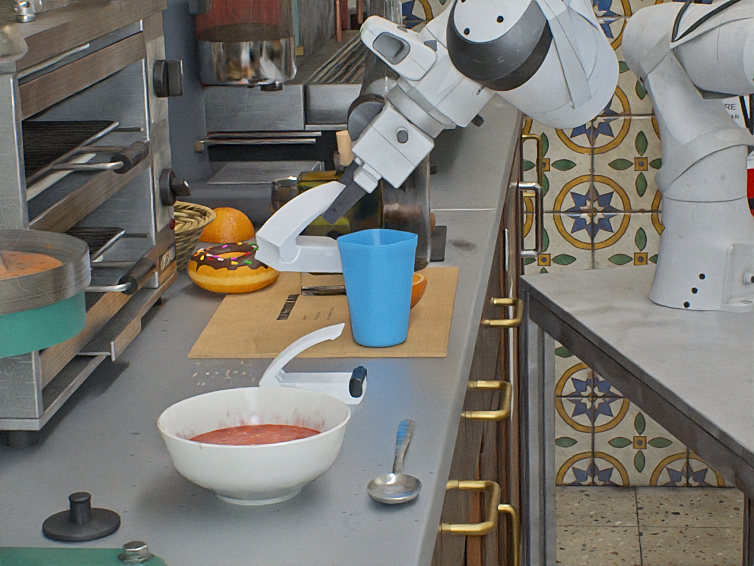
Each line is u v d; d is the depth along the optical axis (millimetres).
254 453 1239
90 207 1548
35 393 1395
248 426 1366
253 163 2357
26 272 1020
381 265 1626
